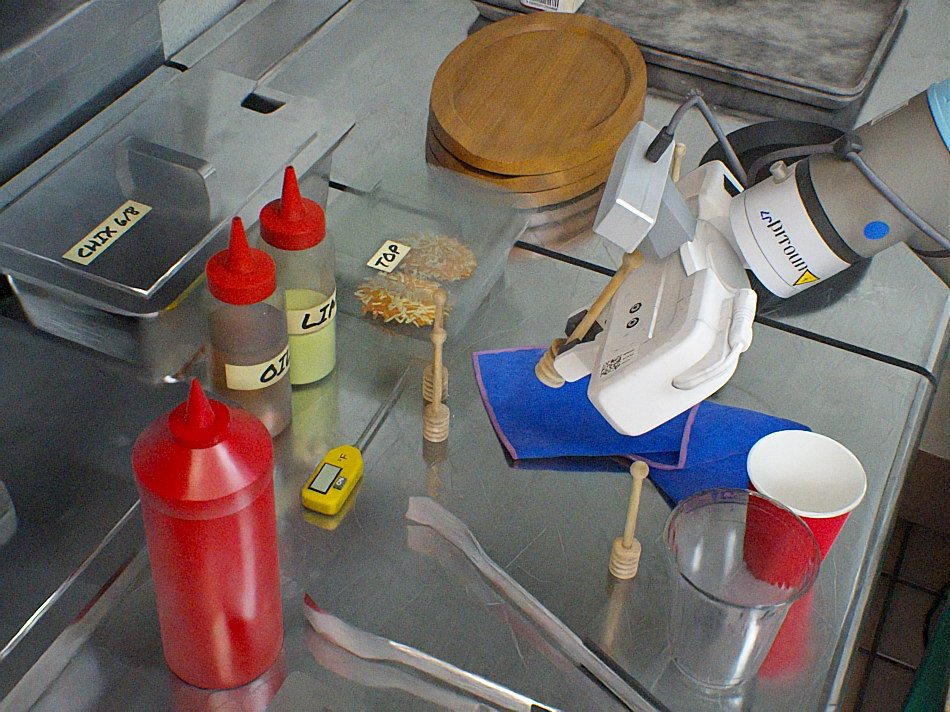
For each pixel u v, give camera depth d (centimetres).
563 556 99.6
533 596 96.8
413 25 157.0
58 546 89.0
